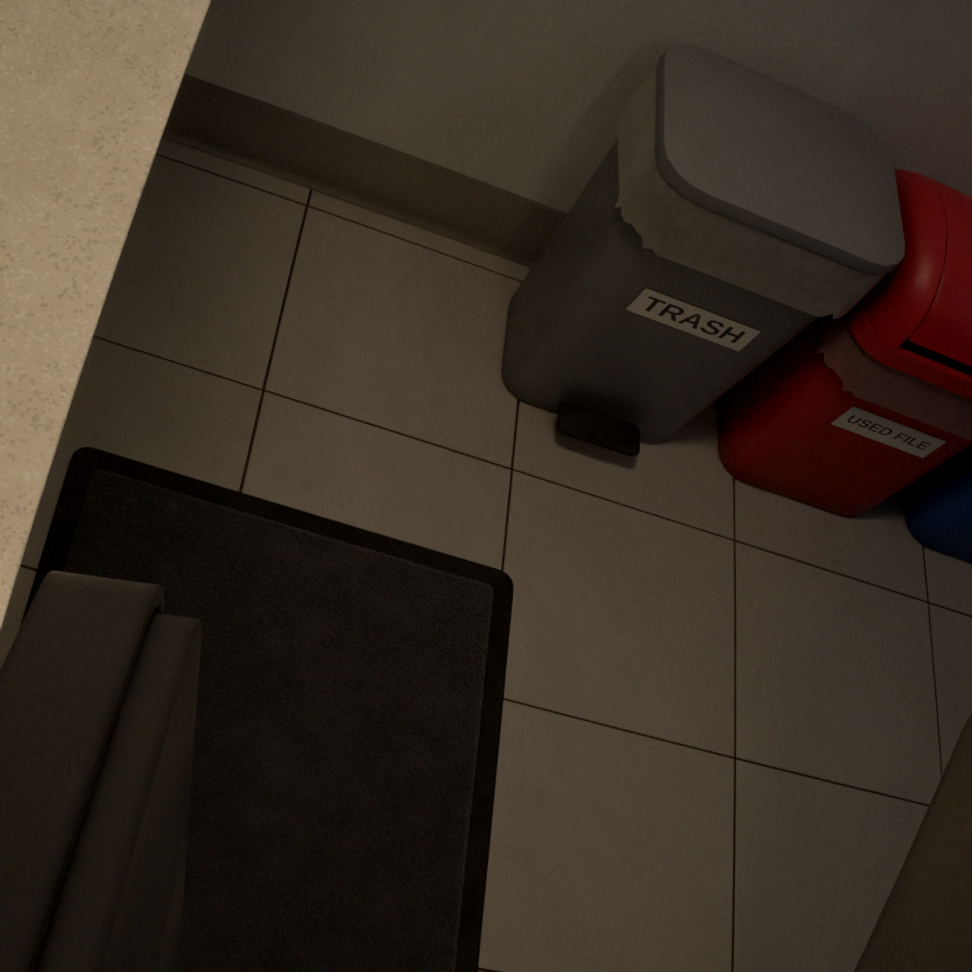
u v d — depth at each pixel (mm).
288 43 1635
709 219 1439
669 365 1671
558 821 1491
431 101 1693
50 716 55
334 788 1401
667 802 1558
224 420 1579
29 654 59
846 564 1861
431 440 1683
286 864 1339
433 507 1635
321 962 1302
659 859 1516
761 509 1848
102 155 522
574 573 1669
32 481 442
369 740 1444
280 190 1790
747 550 1800
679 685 1648
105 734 55
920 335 1549
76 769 53
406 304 1777
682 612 1705
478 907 1400
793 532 1850
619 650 1638
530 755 1519
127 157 526
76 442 1487
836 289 1505
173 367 1587
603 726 1575
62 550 1413
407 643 1521
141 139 533
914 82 1597
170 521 1479
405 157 1769
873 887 1611
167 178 1725
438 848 1413
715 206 1421
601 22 1573
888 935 76
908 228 1553
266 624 1464
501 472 1702
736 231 1449
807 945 1534
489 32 1599
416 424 1687
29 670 58
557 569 1662
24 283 479
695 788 1582
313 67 1663
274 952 1289
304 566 1518
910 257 1537
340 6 1584
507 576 1625
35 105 521
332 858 1361
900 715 1765
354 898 1349
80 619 61
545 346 1682
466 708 1510
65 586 63
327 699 1448
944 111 1627
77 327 479
